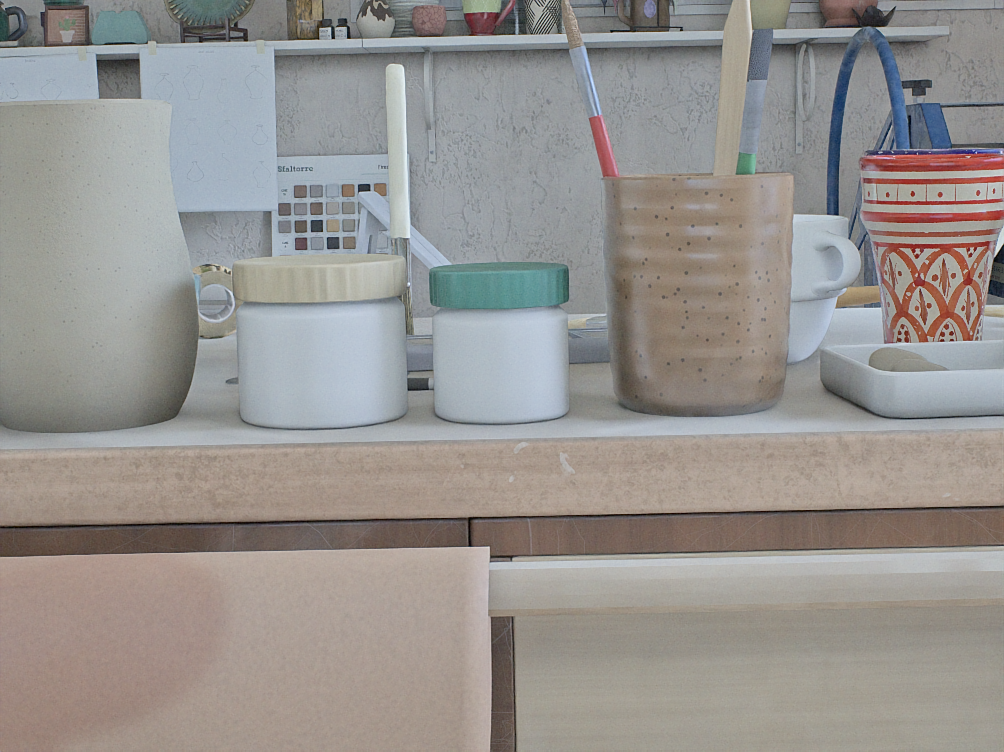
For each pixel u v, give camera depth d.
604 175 0.780
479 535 0.723
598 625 0.728
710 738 0.735
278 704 0.638
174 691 0.637
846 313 1.215
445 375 0.761
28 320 0.740
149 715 0.638
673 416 0.765
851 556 0.656
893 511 0.721
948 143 2.909
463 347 0.751
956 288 0.865
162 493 0.717
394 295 0.763
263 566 0.649
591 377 0.904
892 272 0.876
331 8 3.927
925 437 0.713
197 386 0.904
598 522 0.722
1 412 0.766
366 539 0.723
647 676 0.731
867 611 0.727
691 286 0.745
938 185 0.849
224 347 1.087
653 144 3.967
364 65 3.944
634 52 3.937
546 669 0.731
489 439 0.717
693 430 0.727
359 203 3.954
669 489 0.716
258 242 4.001
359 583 0.645
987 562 0.651
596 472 0.715
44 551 0.724
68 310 0.739
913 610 0.727
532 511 0.718
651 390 0.763
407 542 0.723
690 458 0.714
